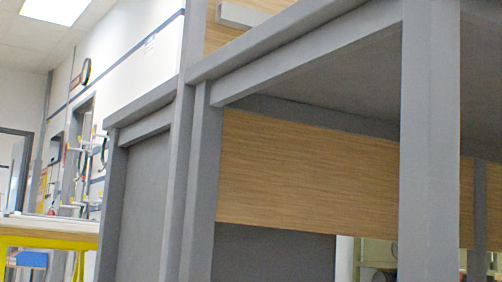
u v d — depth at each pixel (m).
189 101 1.397
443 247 0.718
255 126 1.478
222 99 1.284
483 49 1.062
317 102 1.459
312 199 1.523
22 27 7.474
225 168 1.424
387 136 1.577
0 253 2.945
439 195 0.727
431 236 0.712
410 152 0.756
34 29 7.511
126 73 5.793
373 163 1.628
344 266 5.130
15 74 9.208
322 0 0.946
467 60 1.119
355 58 1.151
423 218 0.720
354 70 1.217
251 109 1.402
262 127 1.486
